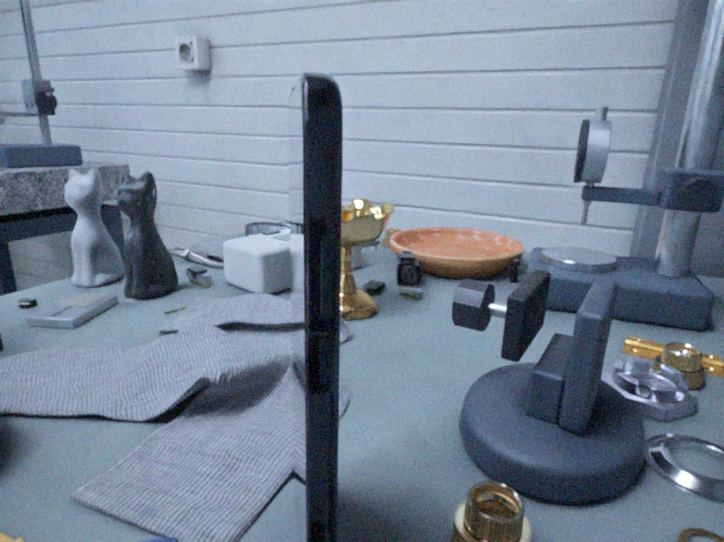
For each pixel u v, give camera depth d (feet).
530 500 0.724
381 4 2.965
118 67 4.096
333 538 0.450
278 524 0.669
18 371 1.025
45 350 1.119
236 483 0.728
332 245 0.363
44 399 0.927
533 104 2.720
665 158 1.927
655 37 2.394
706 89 1.302
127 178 1.447
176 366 0.998
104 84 4.224
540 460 0.717
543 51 2.631
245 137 3.687
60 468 0.763
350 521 0.677
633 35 2.432
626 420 0.811
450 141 2.984
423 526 0.672
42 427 0.862
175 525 0.651
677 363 1.049
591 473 0.704
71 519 0.668
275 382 0.966
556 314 1.448
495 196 2.946
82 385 0.978
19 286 5.741
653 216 1.997
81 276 1.557
